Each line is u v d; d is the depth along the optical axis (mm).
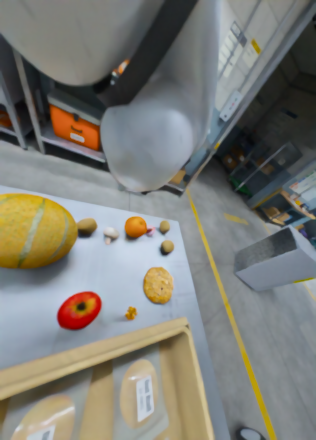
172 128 101
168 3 63
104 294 294
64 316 206
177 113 103
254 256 1775
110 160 116
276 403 1185
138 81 80
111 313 282
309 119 3321
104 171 1739
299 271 1438
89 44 59
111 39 62
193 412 211
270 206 4218
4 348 196
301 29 1333
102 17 54
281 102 3952
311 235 5080
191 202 2428
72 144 1438
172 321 244
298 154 3426
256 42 1410
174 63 97
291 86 3772
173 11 65
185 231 1884
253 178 4416
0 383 132
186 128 111
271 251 1587
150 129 94
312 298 2720
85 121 1327
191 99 107
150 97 93
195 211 2323
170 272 409
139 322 298
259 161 3747
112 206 1489
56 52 58
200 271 1606
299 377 1466
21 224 184
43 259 217
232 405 1012
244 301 1695
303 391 1393
